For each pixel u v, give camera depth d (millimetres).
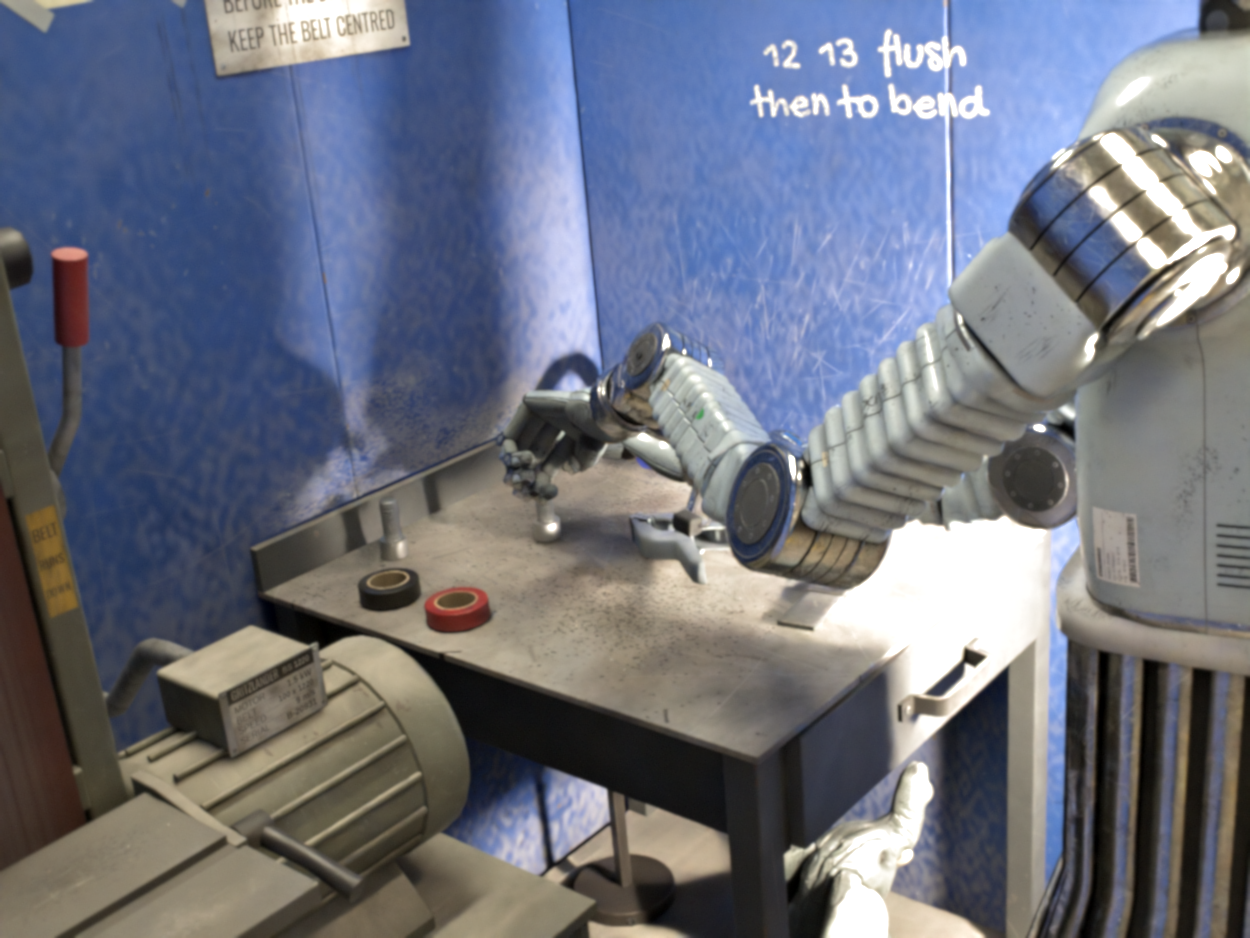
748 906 1255
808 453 998
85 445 1406
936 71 1536
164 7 1397
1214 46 865
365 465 1686
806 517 983
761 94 1682
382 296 1666
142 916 845
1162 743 1000
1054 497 1228
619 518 1682
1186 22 1360
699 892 1951
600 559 1576
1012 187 1524
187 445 1496
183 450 1493
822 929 1615
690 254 1822
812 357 1755
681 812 1324
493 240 1788
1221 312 844
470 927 1164
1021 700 1652
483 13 1717
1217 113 841
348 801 1083
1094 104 896
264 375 1557
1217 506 909
